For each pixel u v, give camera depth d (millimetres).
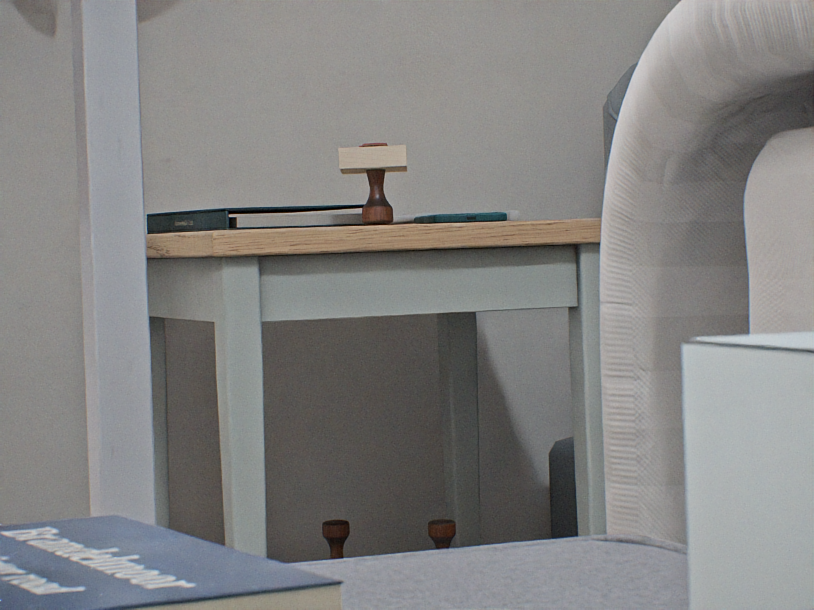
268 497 2407
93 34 1340
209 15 2372
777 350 282
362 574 562
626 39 2566
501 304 2008
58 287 2314
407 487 2469
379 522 2457
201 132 2371
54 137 2310
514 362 2518
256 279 1908
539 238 1998
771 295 763
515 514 2521
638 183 824
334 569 573
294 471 2418
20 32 2294
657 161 816
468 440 2359
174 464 2365
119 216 1348
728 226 839
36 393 2307
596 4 2550
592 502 2039
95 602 384
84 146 1349
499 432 2512
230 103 2383
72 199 2318
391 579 552
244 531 1910
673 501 834
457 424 2354
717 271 841
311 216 2061
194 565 424
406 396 2467
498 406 2511
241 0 2386
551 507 2464
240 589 393
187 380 2369
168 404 2362
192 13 2365
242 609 390
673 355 838
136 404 1354
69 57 2315
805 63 723
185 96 2364
